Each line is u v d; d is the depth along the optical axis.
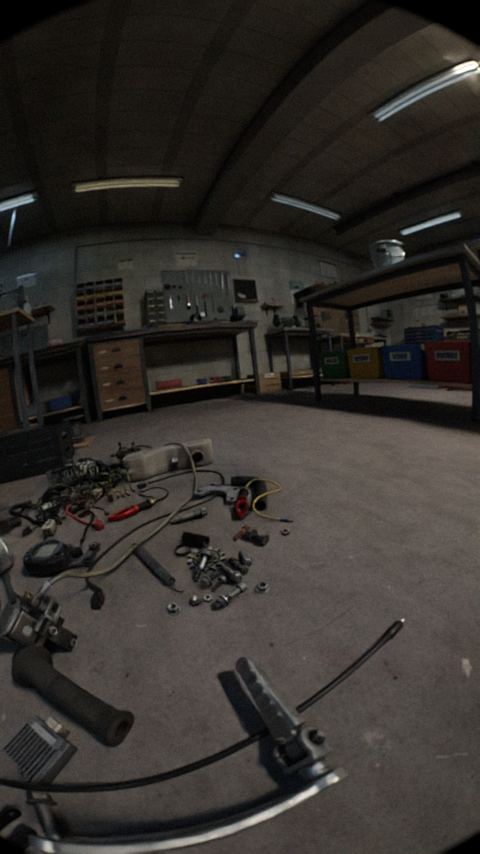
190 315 3.230
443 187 1.503
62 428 0.998
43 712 0.109
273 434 1.112
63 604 0.268
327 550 0.357
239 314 2.783
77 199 1.776
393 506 0.435
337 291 1.576
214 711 0.146
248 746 0.110
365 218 2.600
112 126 0.924
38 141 0.731
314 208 2.589
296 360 4.018
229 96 0.817
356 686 0.148
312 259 3.800
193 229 2.982
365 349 1.523
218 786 0.072
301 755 0.084
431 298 3.639
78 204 1.872
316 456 0.776
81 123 0.759
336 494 0.525
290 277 3.708
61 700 0.114
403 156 1.252
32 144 0.727
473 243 0.611
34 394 1.319
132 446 0.819
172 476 0.741
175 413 2.280
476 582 0.206
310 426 1.185
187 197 2.317
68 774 0.055
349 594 0.265
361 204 2.415
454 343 0.948
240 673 0.167
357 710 0.124
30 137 0.638
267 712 0.126
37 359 2.135
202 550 0.389
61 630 0.190
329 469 0.663
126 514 0.510
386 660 0.165
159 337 2.885
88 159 1.234
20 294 1.038
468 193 1.384
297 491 0.567
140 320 3.021
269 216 2.944
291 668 0.185
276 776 0.079
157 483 0.703
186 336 3.118
